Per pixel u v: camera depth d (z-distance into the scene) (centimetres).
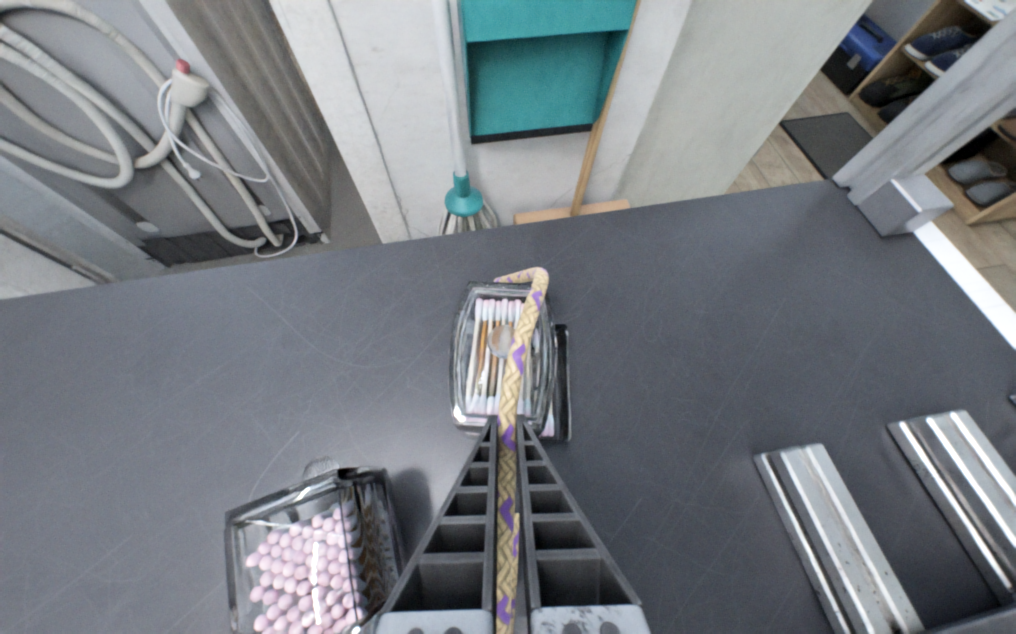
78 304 29.0
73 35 69.6
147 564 21.6
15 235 86.4
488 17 43.9
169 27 71.6
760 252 32.9
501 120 60.3
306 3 46.9
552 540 11.5
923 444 24.5
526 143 74.3
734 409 26.5
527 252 32.3
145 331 28.1
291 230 128.1
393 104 62.0
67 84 71.5
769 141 168.6
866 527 20.7
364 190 75.5
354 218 142.5
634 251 32.6
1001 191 140.6
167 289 29.8
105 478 23.6
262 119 99.2
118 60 74.5
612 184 90.0
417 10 50.9
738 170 116.9
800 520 22.3
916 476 24.8
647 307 30.1
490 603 8.8
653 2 55.6
